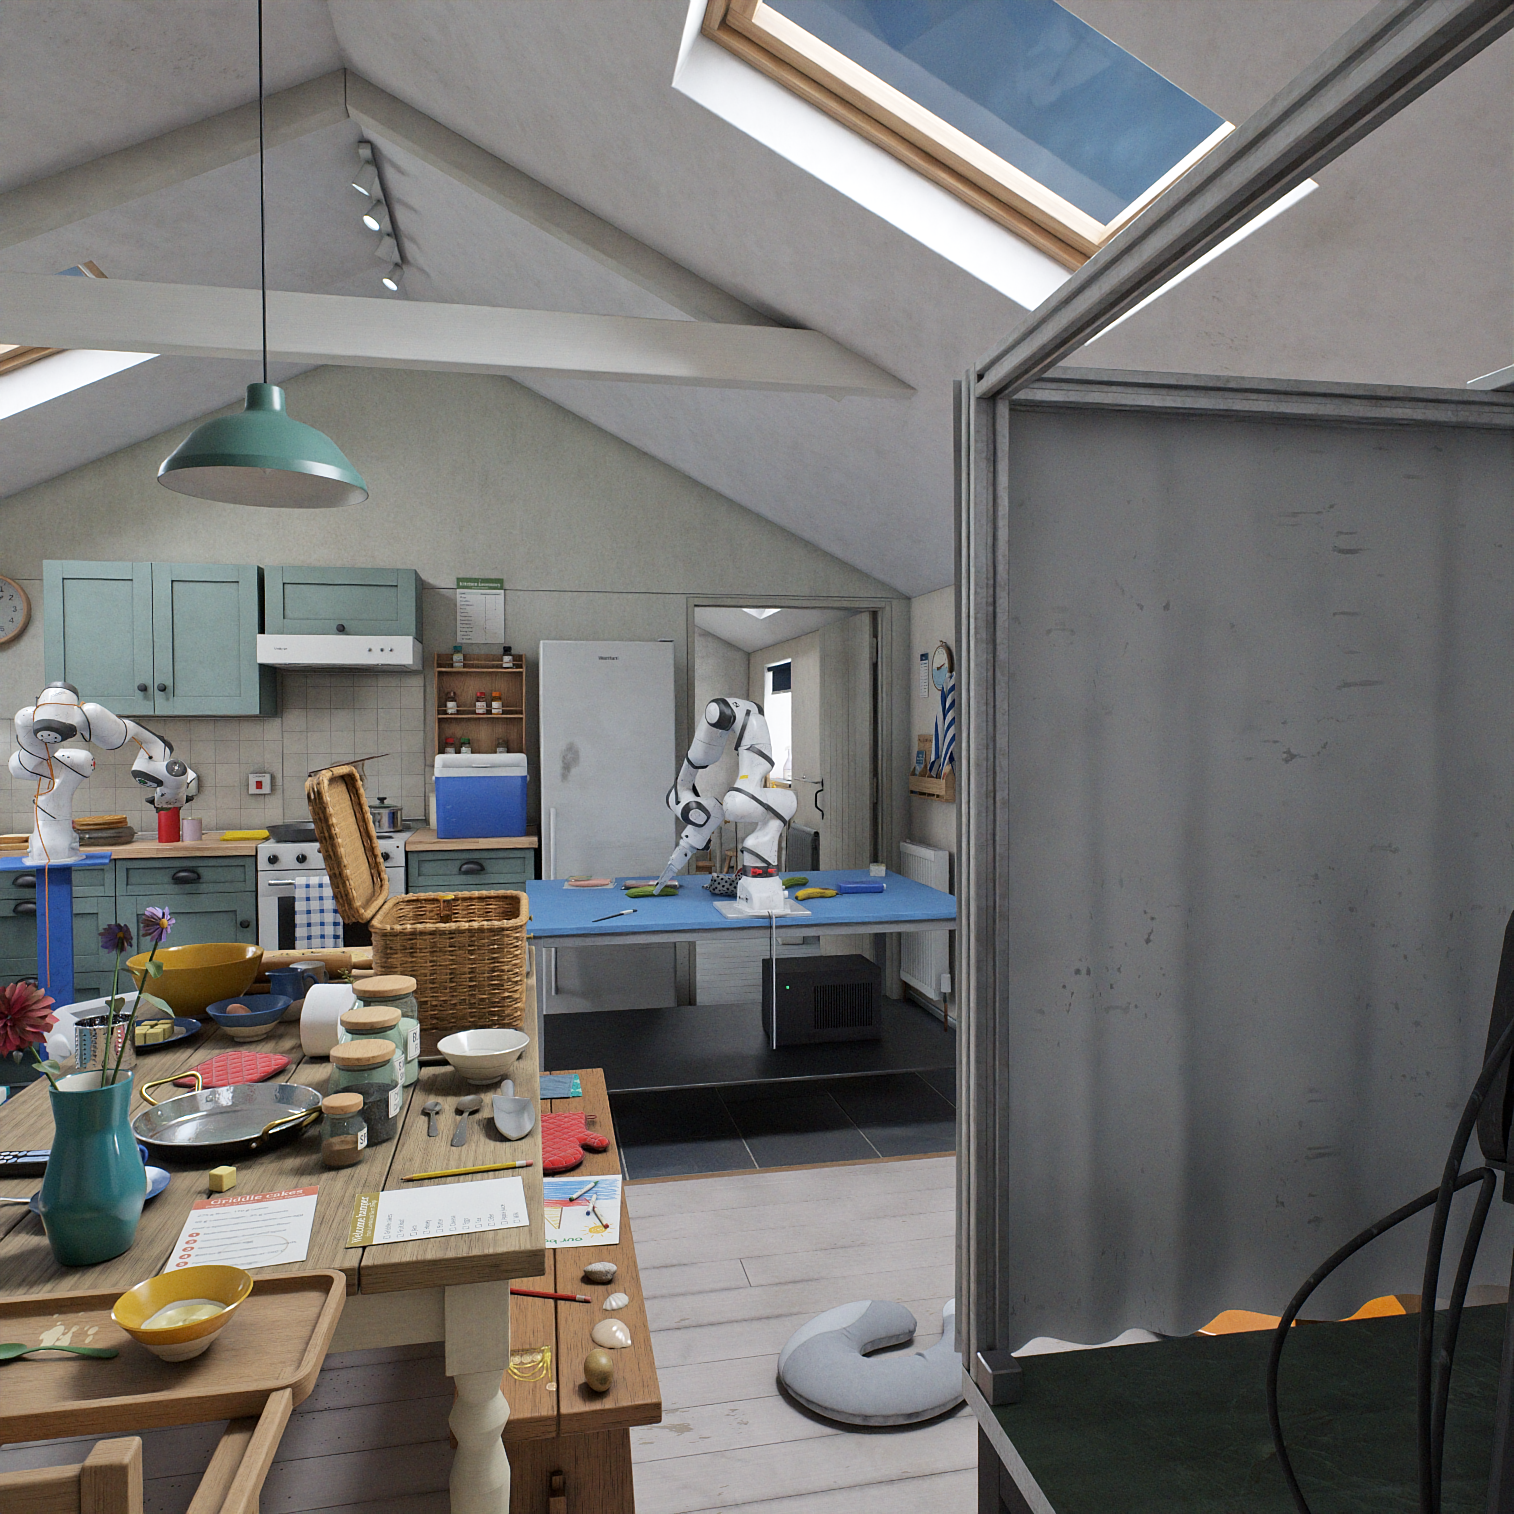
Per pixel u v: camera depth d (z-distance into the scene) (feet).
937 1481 6.379
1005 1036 2.880
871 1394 6.867
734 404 13.161
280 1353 3.485
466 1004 7.063
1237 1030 3.199
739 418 13.530
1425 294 6.436
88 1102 3.997
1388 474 3.210
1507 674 3.299
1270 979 3.181
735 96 7.944
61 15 7.756
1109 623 3.087
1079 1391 2.851
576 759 14.519
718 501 16.995
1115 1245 3.105
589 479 16.581
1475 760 3.320
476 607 16.262
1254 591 3.139
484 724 16.317
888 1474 6.441
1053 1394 2.839
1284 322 7.237
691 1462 6.553
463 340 9.715
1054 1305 3.094
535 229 11.100
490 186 10.023
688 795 12.415
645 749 14.705
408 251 13.301
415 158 10.820
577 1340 5.257
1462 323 6.520
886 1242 9.341
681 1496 6.264
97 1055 6.189
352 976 8.398
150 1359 3.455
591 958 14.613
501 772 14.585
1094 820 3.070
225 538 15.546
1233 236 6.818
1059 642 3.028
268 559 15.669
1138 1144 3.125
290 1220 4.377
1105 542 3.078
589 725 14.545
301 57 9.352
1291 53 5.351
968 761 2.911
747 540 17.103
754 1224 9.691
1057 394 2.868
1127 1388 2.863
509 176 10.056
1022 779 3.052
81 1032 6.192
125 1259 4.068
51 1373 3.382
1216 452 3.118
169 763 12.618
